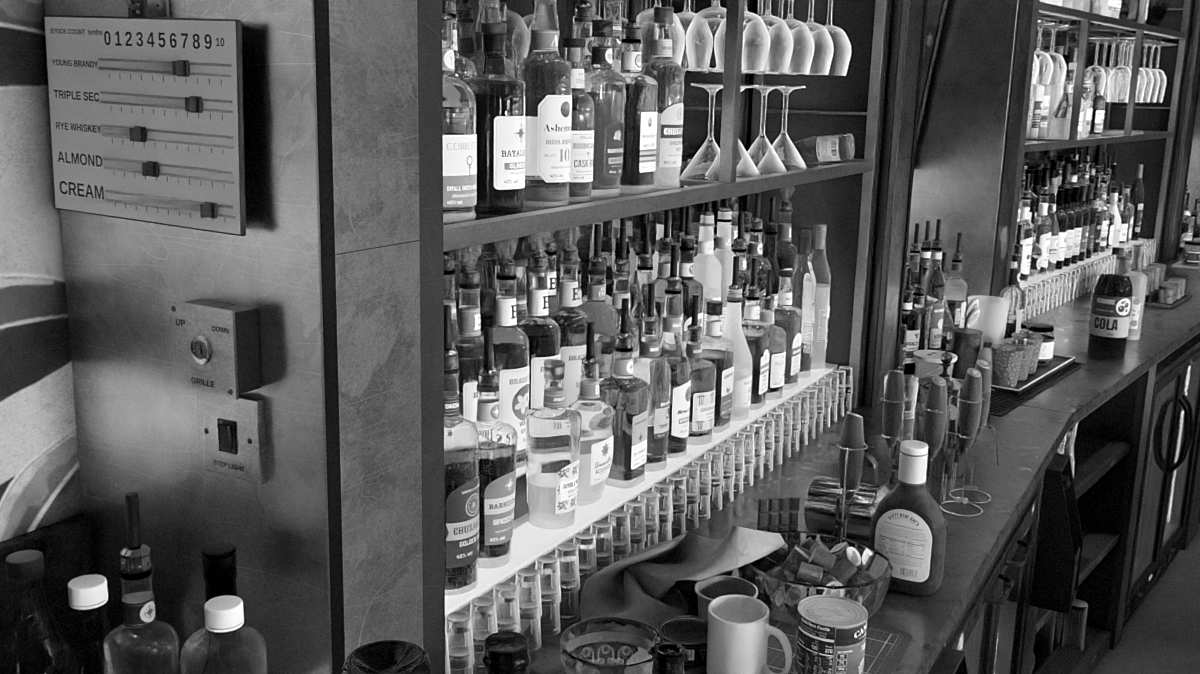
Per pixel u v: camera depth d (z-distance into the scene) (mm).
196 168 1076
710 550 1691
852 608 1482
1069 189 4443
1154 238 5400
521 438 1776
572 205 1553
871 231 2748
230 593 1115
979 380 2092
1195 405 4368
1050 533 2736
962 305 3434
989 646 2290
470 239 1321
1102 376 3199
